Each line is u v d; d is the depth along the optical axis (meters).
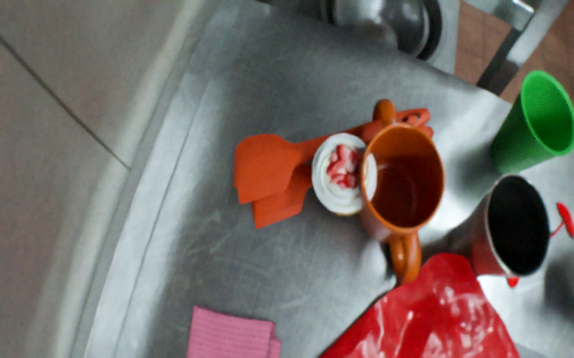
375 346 0.324
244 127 0.407
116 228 0.316
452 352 0.314
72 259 0.269
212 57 0.417
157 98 0.354
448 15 0.803
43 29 0.182
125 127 0.310
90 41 0.231
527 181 0.263
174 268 0.364
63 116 0.224
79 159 0.254
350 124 0.403
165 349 0.340
